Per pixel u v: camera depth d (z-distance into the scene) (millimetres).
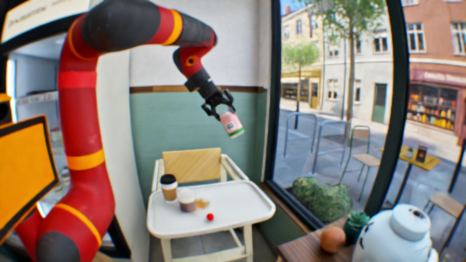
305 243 413
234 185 767
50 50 495
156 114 1113
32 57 447
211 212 574
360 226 363
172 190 583
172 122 1160
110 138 673
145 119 1095
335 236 348
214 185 742
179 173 1014
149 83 1051
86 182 291
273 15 1017
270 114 1185
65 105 249
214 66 1162
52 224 162
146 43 278
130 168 962
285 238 972
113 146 706
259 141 1323
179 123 1177
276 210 1094
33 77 490
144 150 1137
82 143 281
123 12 185
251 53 1219
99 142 328
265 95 1196
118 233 578
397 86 375
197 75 623
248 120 1334
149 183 1198
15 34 232
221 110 1251
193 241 1200
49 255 121
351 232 367
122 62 810
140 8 207
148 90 1054
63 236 162
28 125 171
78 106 269
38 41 327
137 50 970
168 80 1088
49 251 125
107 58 594
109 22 180
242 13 1122
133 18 202
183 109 1165
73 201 235
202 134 1247
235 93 1254
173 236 440
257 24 1177
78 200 247
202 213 565
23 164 151
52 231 153
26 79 434
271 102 1163
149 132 1123
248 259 841
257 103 1324
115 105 747
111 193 353
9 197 100
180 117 1170
